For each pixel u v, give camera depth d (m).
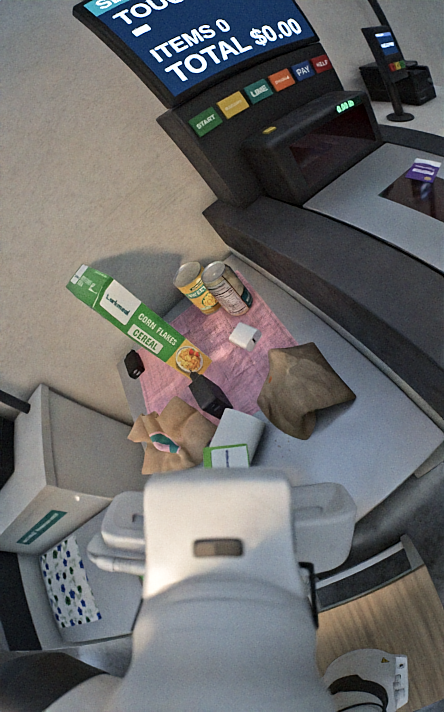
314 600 0.101
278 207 0.487
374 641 0.272
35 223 0.491
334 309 0.410
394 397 0.380
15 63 0.219
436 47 0.385
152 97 0.421
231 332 0.619
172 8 0.192
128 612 0.457
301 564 0.135
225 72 0.321
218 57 0.295
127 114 0.428
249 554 0.101
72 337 0.711
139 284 0.715
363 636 0.290
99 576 0.545
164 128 0.443
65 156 0.432
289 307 0.567
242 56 0.303
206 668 0.051
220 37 0.263
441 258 0.270
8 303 0.563
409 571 0.334
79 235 0.562
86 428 0.777
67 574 0.597
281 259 0.444
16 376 0.686
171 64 0.282
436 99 0.403
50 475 0.523
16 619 0.432
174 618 0.077
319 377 0.414
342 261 0.354
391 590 0.320
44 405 0.670
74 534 0.655
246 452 0.277
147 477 0.845
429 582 0.287
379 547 0.740
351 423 0.402
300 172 0.413
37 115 0.337
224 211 0.584
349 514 0.160
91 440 0.756
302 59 0.335
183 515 0.107
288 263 0.430
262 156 0.405
